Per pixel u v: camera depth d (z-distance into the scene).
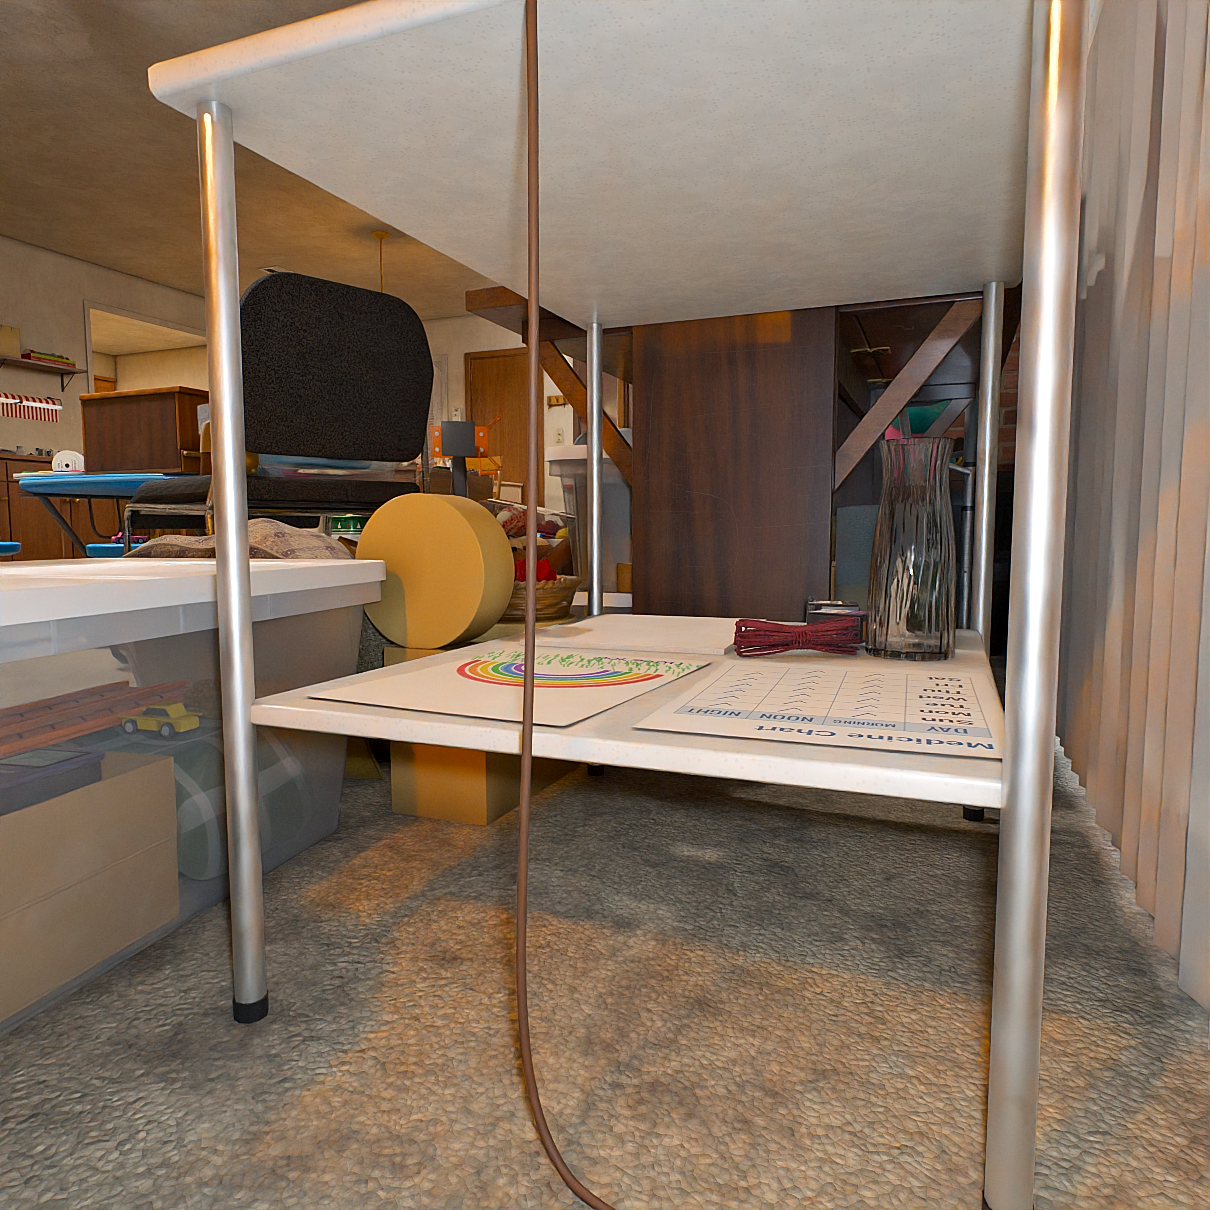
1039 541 0.388
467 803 1.021
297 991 0.653
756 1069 0.558
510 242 0.831
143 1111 0.519
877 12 0.461
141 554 1.167
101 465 2.400
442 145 0.620
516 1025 0.609
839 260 0.890
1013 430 3.202
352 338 1.647
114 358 10.211
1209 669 0.588
